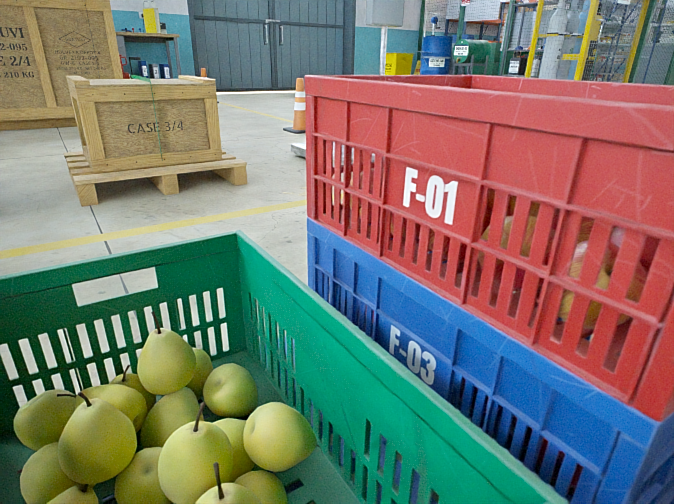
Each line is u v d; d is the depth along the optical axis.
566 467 0.426
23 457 0.562
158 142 2.159
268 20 8.001
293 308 0.558
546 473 0.448
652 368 0.332
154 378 0.546
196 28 7.441
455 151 0.459
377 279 0.618
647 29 6.052
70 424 0.433
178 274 0.656
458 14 8.589
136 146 2.110
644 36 6.086
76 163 2.196
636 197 0.324
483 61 7.790
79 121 2.251
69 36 3.725
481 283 0.467
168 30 6.904
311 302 0.509
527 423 0.446
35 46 3.610
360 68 9.055
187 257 0.654
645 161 0.314
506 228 0.484
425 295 0.537
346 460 0.521
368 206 0.613
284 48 8.398
